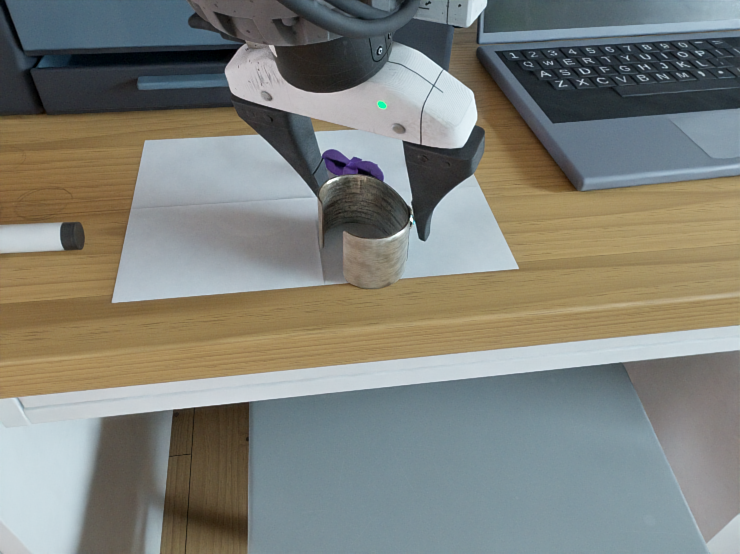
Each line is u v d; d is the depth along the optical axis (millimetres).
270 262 358
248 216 389
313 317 329
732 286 356
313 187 352
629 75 522
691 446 819
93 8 413
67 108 457
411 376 468
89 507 663
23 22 412
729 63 543
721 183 432
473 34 609
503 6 545
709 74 526
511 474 582
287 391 458
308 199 404
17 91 446
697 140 448
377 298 340
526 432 616
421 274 355
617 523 550
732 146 443
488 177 429
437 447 600
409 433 611
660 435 888
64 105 455
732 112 481
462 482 574
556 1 552
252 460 585
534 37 563
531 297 345
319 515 547
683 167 422
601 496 569
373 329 325
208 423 1125
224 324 323
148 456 933
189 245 367
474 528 543
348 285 347
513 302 341
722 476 763
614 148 437
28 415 432
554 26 562
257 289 342
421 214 324
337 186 362
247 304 334
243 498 1023
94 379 320
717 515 778
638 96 495
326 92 241
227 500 1020
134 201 397
